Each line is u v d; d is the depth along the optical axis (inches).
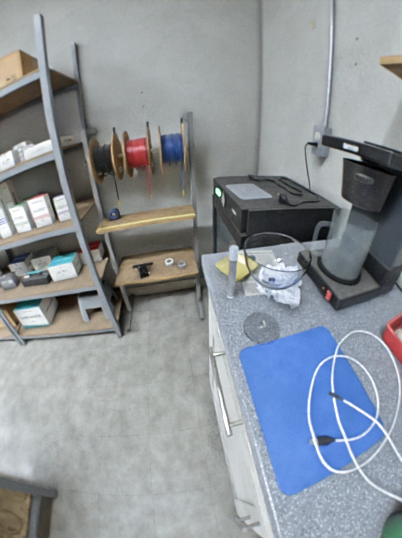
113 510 24.28
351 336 13.66
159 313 64.37
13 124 32.44
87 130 34.97
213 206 38.68
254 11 29.08
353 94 17.92
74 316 57.09
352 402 9.78
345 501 5.76
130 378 47.31
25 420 34.63
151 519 23.90
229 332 15.13
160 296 70.36
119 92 36.77
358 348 12.73
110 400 42.47
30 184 42.48
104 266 50.67
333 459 7.59
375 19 9.83
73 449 32.31
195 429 38.05
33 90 25.64
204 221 60.38
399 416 8.11
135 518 23.72
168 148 37.89
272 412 10.31
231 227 28.30
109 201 51.30
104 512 23.65
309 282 18.98
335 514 5.43
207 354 52.65
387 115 14.30
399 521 3.50
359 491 5.88
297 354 13.11
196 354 52.77
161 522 23.62
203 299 68.58
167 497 27.37
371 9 9.52
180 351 53.60
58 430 34.88
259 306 16.99
